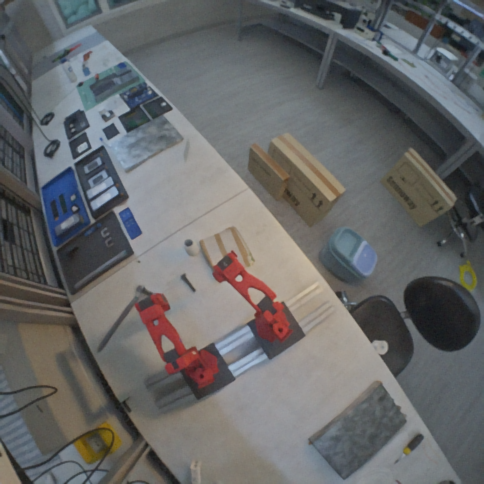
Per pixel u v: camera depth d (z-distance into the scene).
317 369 0.705
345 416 0.605
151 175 0.969
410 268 1.674
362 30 1.635
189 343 0.736
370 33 1.595
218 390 0.681
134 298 0.777
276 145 1.524
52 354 0.582
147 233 0.873
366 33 1.621
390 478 0.518
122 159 0.982
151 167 0.985
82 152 1.025
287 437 0.618
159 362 0.709
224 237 0.857
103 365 0.693
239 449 0.603
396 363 0.934
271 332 0.673
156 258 0.839
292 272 0.827
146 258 0.838
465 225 1.615
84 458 0.523
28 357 0.474
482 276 1.635
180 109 2.271
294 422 0.638
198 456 0.589
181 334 0.746
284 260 0.842
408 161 1.564
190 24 2.950
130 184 0.954
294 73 2.593
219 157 1.004
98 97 1.166
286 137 1.555
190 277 0.816
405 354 0.947
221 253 0.836
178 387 0.681
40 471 0.488
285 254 0.850
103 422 0.613
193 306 0.781
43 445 0.381
